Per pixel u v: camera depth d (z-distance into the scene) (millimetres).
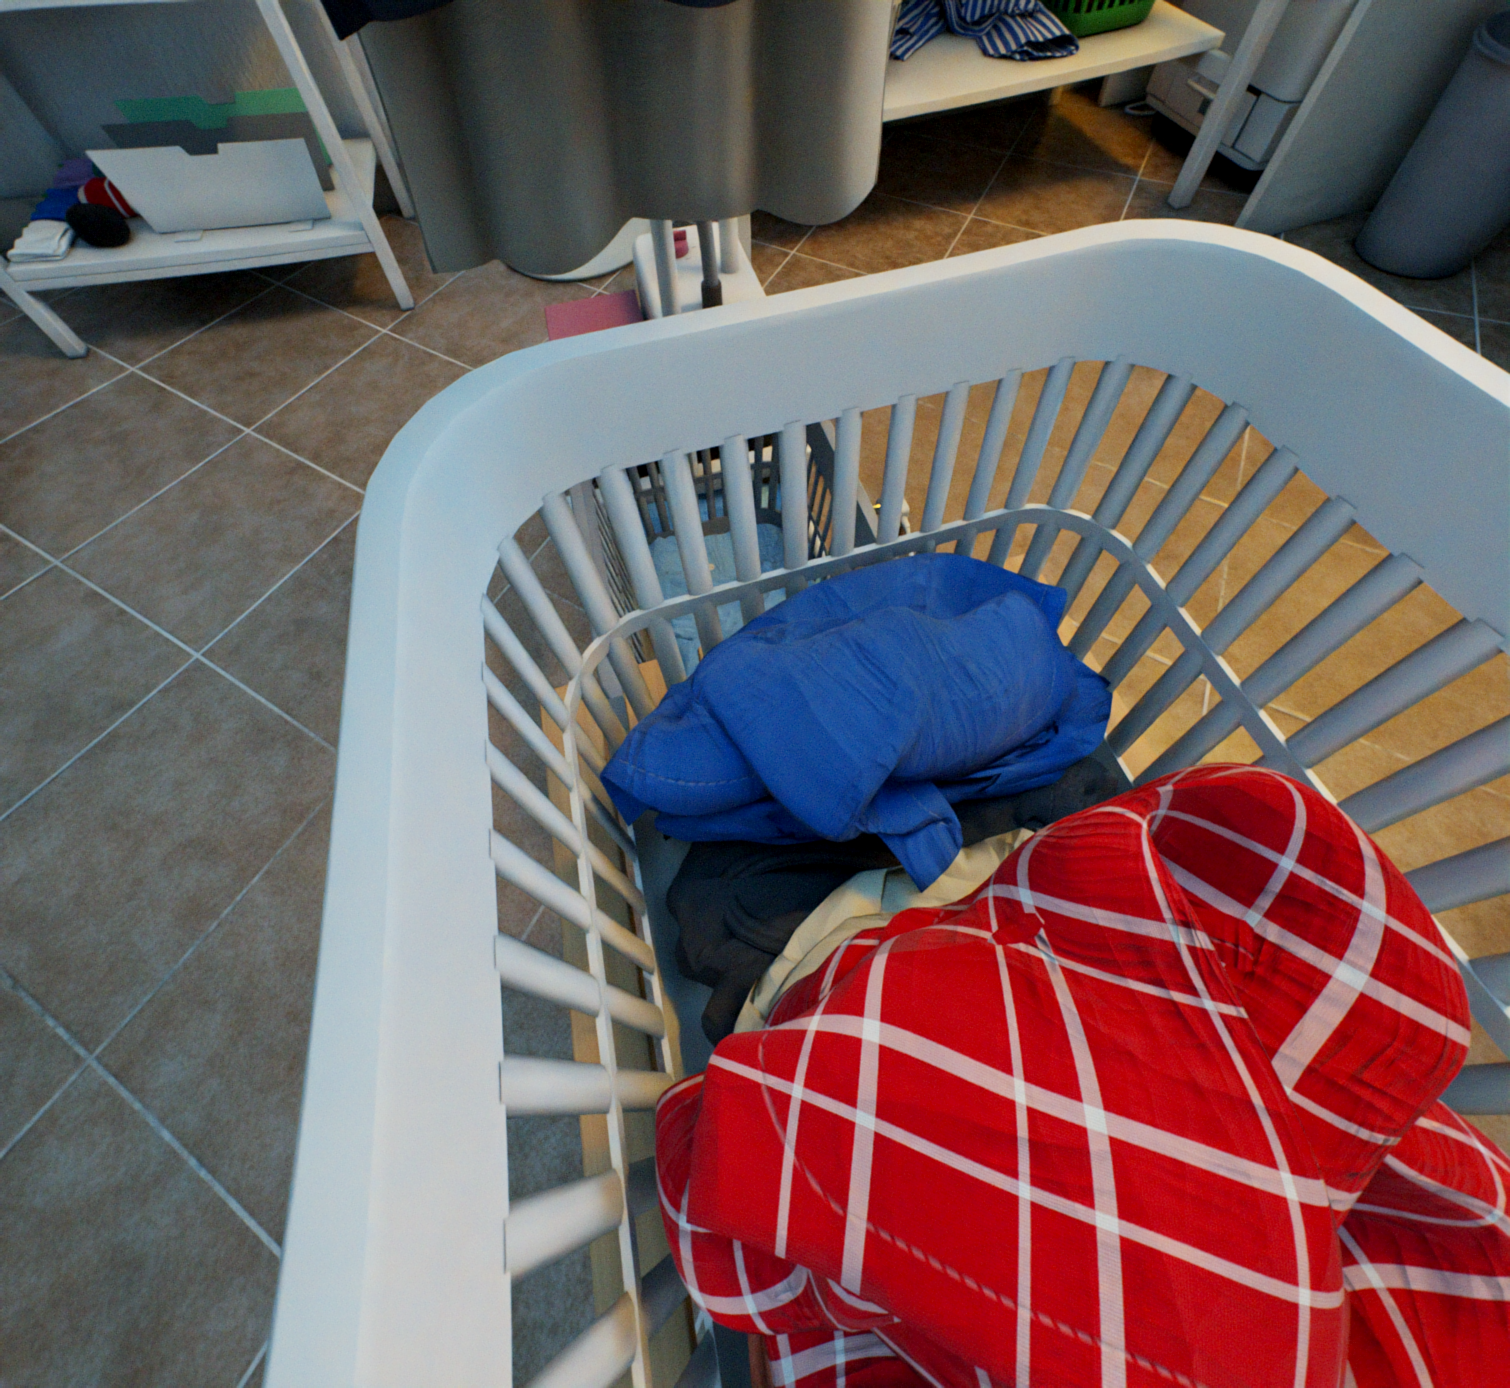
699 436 251
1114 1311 140
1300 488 968
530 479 233
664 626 311
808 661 257
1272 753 264
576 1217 160
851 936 214
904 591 303
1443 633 211
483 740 187
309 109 1031
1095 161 1529
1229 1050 164
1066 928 182
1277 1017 177
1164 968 171
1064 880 183
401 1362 100
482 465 215
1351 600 231
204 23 1227
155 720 806
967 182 1500
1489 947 645
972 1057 167
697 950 284
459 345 1210
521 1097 150
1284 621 846
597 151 544
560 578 911
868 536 678
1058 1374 136
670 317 231
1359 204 1346
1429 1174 157
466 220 563
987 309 252
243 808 744
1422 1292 166
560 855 358
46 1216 564
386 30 460
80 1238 556
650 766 265
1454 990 169
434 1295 110
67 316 1258
